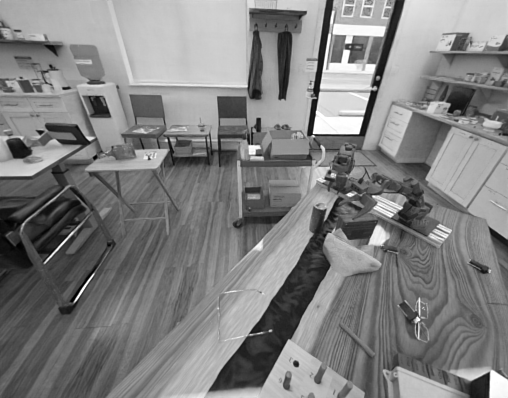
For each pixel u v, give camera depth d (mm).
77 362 1152
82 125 2842
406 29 2886
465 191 2282
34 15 2530
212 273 1633
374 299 678
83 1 2497
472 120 2322
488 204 2030
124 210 2223
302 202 1102
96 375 1109
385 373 514
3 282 1520
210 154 3461
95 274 1595
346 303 665
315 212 856
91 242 1851
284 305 653
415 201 806
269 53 2917
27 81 2473
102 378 1100
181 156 3046
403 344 575
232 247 1853
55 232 1337
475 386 453
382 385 503
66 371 1119
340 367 529
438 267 789
